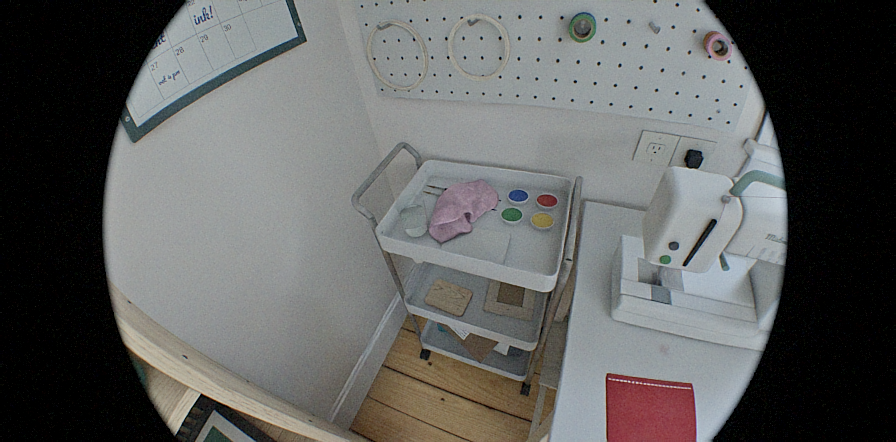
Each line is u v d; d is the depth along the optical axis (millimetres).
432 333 1206
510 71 639
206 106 470
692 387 444
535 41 576
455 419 1111
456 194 803
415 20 631
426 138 886
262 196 622
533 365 943
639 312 499
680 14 437
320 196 787
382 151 993
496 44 609
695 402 429
